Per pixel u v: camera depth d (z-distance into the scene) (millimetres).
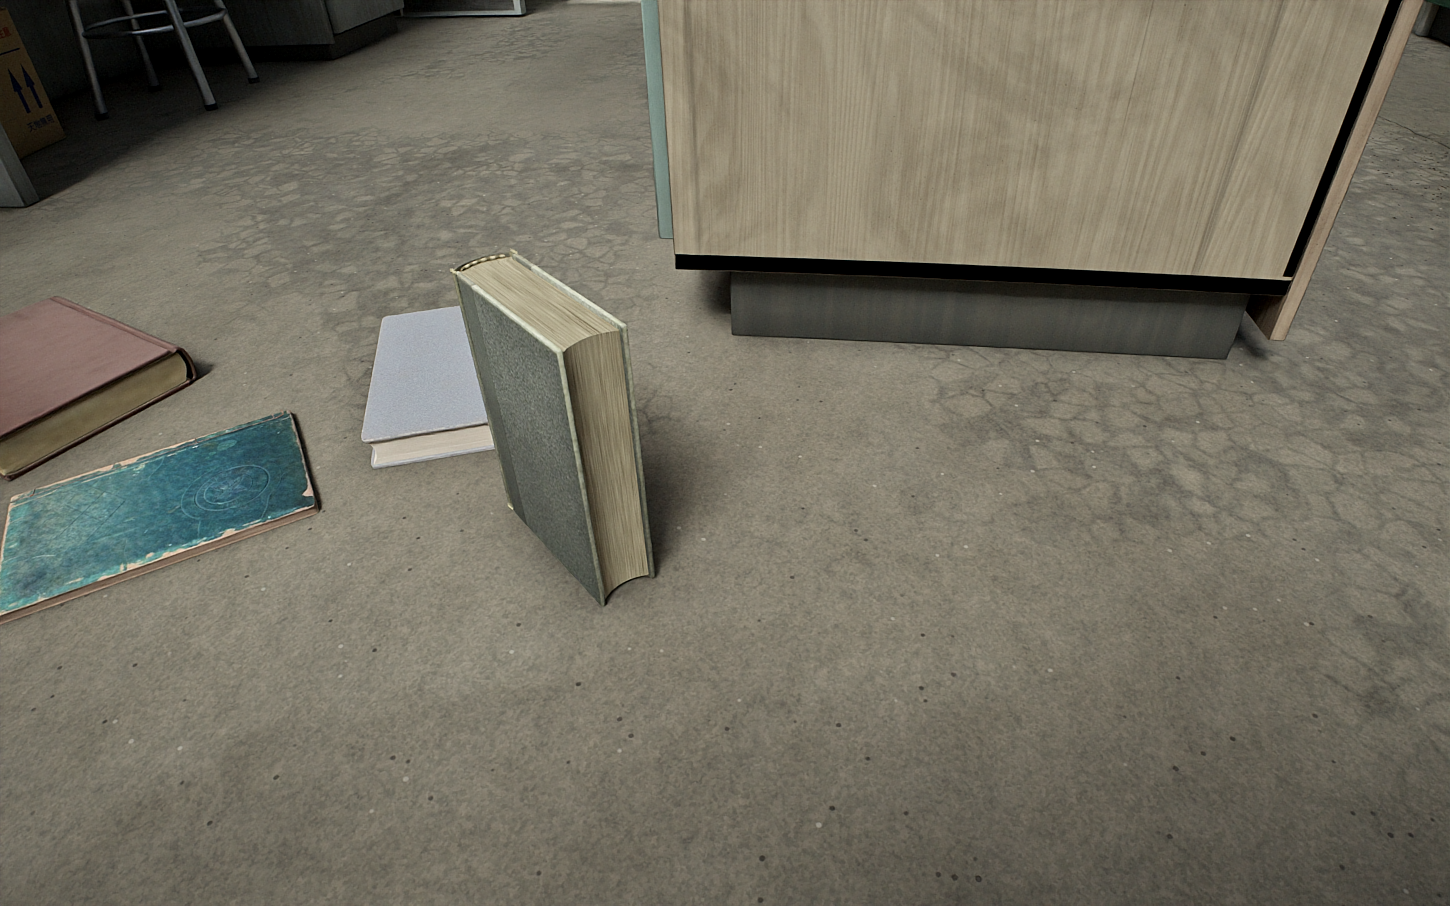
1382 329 830
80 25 1545
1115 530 599
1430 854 401
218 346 849
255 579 577
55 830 427
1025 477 650
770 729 474
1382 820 417
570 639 530
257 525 611
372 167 1304
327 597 563
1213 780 440
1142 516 611
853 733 471
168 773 455
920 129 672
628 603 554
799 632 531
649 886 404
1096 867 405
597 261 989
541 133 1423
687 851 418
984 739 465
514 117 1511
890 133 677
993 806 433
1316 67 603
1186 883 396
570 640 530
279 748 468
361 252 1032
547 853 418
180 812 436
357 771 456
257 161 1356
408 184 1232
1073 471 655
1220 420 706
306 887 404
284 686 503
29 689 502
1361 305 872
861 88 658
